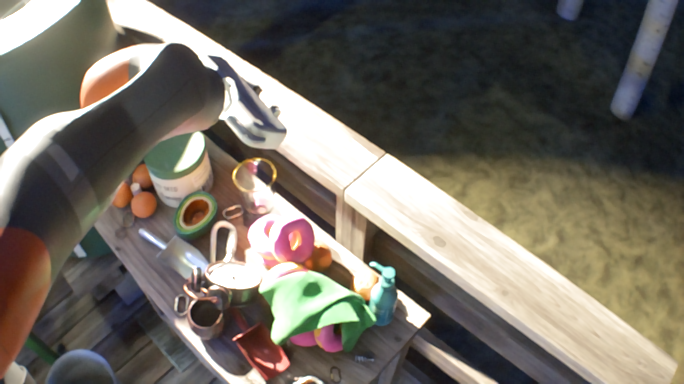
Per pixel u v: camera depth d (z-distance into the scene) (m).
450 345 1.832
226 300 0.932
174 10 3.206
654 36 2.165
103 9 1.199
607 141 2.515
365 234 1.133
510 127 2.545
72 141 0.473
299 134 1.119
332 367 0.961
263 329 0.988
